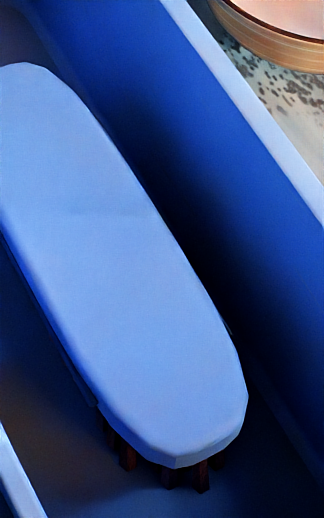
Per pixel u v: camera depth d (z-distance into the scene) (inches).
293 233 14.71
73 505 15.92
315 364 15.53
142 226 15.69
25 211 15.68
